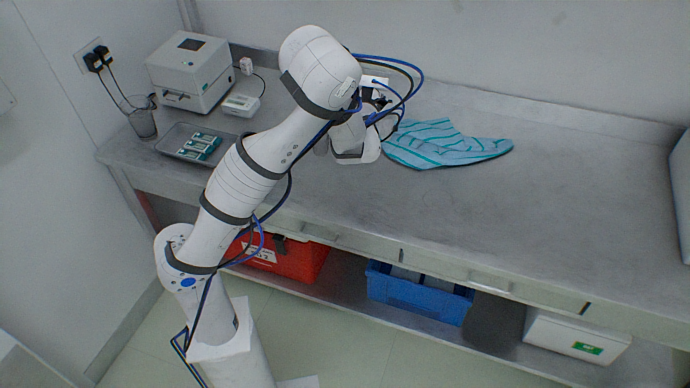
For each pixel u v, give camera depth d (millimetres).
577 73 1424
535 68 1461
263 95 1684
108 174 1642
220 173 700
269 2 1635
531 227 1250
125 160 1466
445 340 1748
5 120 1239
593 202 1305
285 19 1662
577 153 1441
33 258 1432
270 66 1790
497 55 1475
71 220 1536
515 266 1168
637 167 1394
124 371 1897
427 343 1949
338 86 616
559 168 1399
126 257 1846
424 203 1317
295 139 659
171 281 774
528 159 1428
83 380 1786
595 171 1387
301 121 638
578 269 1158
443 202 1318
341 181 1382
